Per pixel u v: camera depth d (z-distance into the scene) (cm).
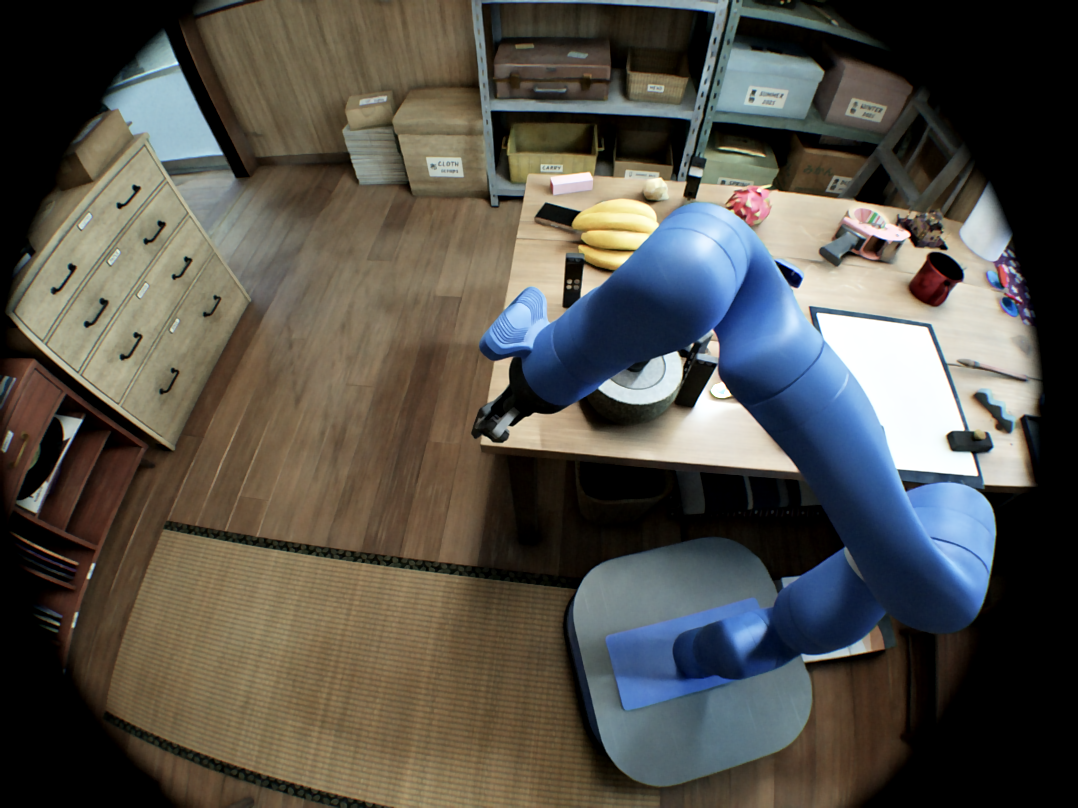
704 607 97.1
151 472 152.6
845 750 102.8
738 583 99.2
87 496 135.6
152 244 137.8
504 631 123.6
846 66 143.0
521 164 202.1
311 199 229.9
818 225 97.7
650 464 71.9
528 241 97.1
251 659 120.9
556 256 94.4
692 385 69.9
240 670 119.3
